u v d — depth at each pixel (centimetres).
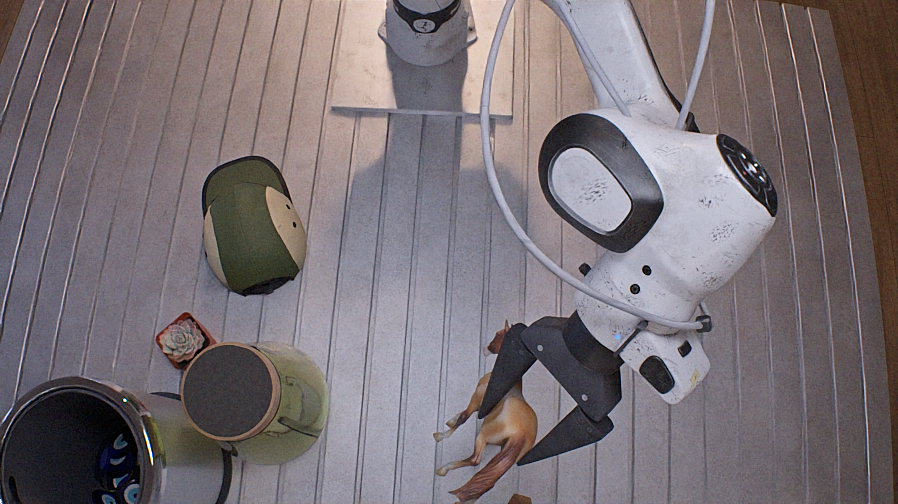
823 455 99.4
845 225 112.5
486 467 63.7
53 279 109.1
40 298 108.0
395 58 120.3
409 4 105.9
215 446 96.6
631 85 57.1
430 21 108.4
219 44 123.5
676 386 49.6
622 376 103.9
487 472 62.9
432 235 111.3
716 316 106.8
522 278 110.2
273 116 118.4
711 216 44.2
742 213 43.3
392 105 117.3
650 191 46.0
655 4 126.1
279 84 120.5
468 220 112.1
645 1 127.8
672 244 46.3
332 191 113.8
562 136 49.5
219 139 117.1
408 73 119.3
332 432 101.5
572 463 99.8
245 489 98.7
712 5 42.8
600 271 52.2
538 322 60.3
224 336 107.3
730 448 100.1
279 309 107.5
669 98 57.1
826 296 108.1
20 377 104.3
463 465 68.5
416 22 108.9
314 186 115.4
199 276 110.5
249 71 121.5
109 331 106.3
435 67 119.7
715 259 45.3
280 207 105.0
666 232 46.5
